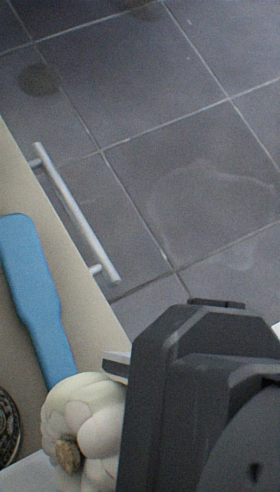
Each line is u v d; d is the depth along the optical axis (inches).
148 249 61.90
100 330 25.62
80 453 14.28
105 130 66.09
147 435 11.14
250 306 61.13
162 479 10.86
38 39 69.13
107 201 63.19
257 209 65.05
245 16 74.03
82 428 13.12
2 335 25.04
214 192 65.12
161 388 11.12
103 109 66.98
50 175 31.45
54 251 26.58
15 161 27.85
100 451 12.94
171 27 72.05
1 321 25.24
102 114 66.74
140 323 59.12
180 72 69.97
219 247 62.96
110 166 64.68
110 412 13.18
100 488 13.09
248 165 66.80
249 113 69.19
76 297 25.99
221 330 11.67
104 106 67.13
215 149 66.99
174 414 10.85
